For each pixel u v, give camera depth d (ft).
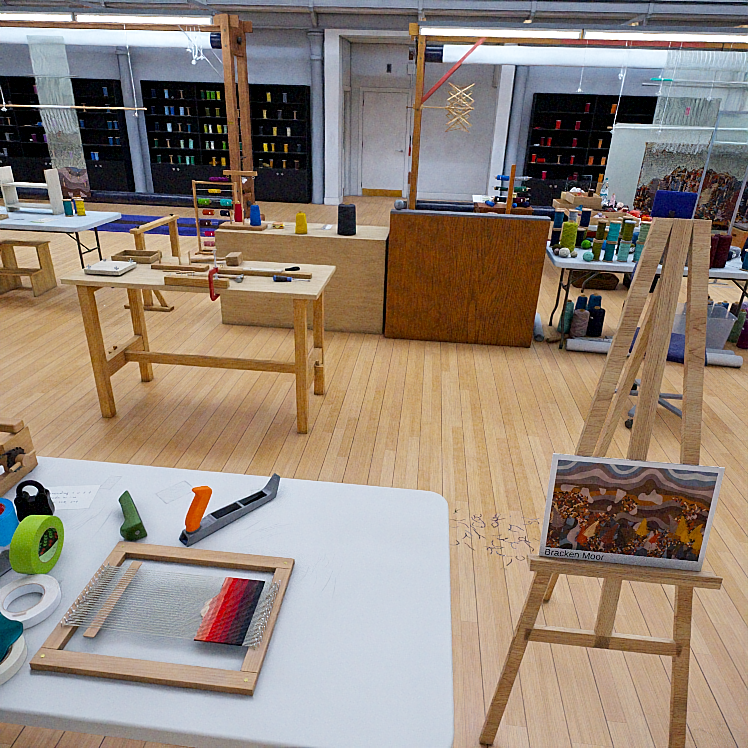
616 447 10.735
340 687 3.523
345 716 3.356
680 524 4.751
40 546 4.386
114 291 18.475
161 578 4.174
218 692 3.468
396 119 37.863
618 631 6.900
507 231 13.947
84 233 26.251
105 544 4.589
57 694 3.424
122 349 11.443
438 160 38.668
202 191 36.488
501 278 14.452
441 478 9.654
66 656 3.593
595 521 4.818
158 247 24.205
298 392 10.458
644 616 7.120
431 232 14.148
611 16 29.700
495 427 11.274
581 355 14.794
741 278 13.509
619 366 4.463
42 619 3.898
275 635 3.853
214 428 10.903
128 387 12.343
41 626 3.860
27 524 4.157
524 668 6.400
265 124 35.525
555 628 5.204
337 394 12.353
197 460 9.912
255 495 5.171
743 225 23.178
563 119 33.679
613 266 13.774
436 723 3.335
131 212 31.521
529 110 33.694
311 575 4.356
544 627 5.209
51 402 11.630
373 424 11.230
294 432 10.862
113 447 10.199
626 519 4.786
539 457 10.340
